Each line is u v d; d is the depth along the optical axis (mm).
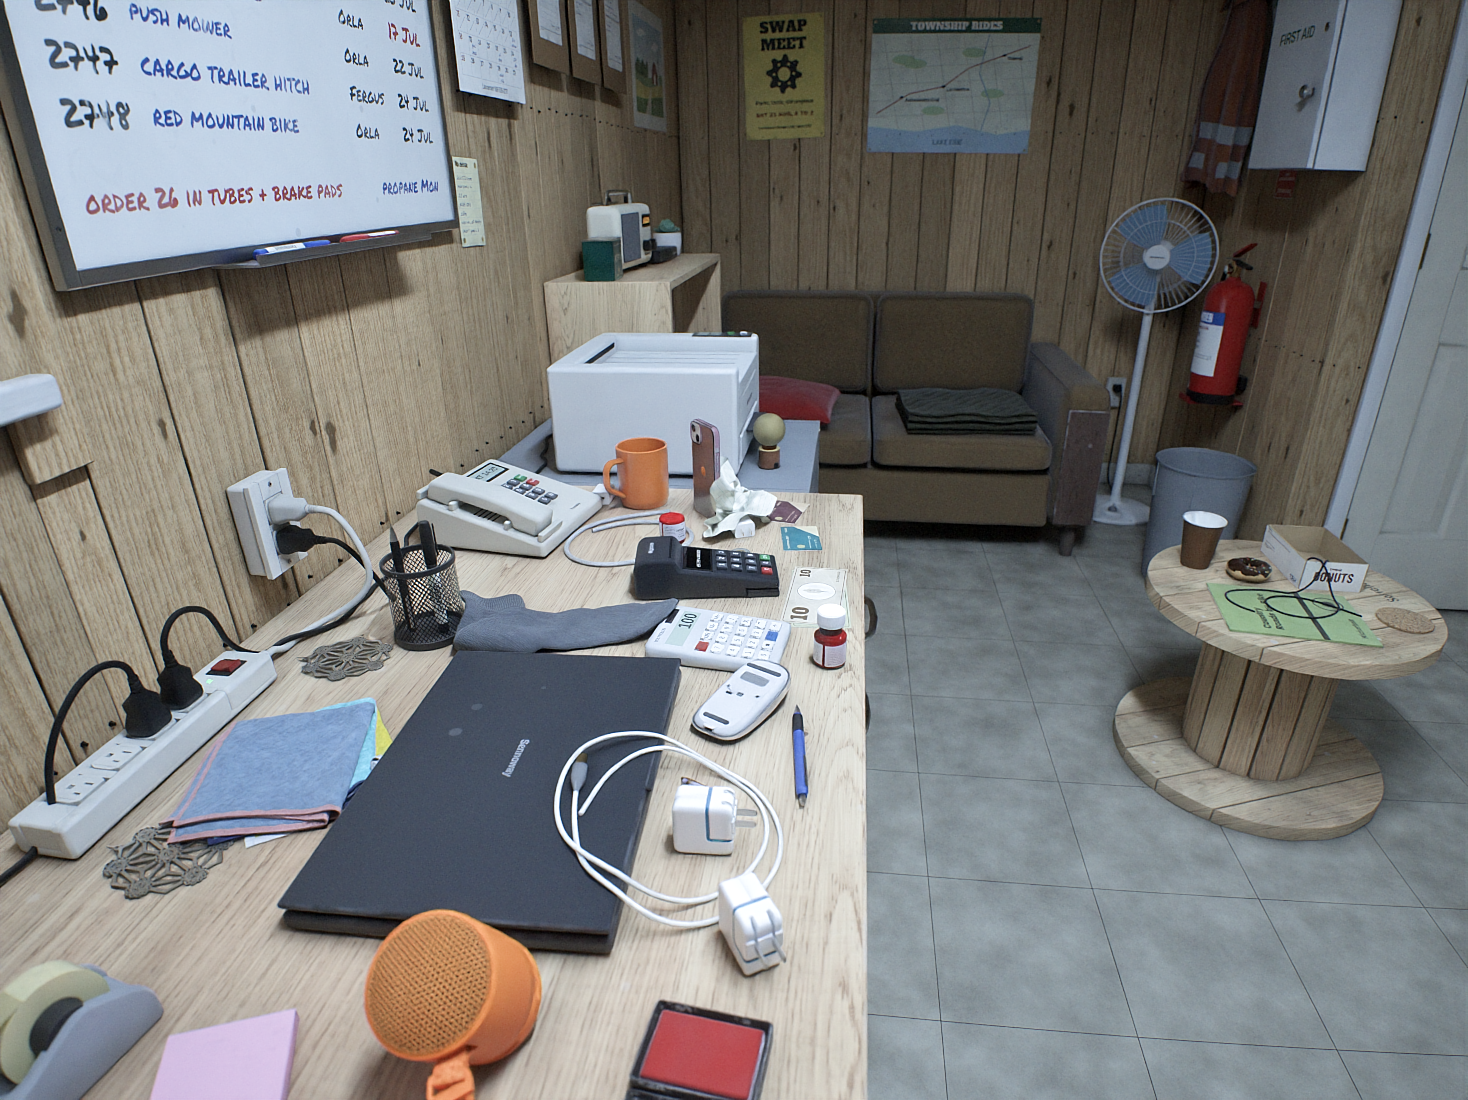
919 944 1411
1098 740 1913
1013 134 3003
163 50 767
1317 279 2230
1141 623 2406
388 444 1248
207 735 766
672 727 788
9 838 651
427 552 903
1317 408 2235
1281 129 2147
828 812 679
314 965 546
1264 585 1705
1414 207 1989
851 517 1261
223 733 758
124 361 769
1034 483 2713
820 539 1187
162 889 602
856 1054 487
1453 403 2183
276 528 951
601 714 761
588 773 685
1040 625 2407
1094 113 2938
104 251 721
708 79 3063
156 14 754
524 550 1136
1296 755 1691
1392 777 1760
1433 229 2010
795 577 1074
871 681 2157
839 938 565
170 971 539
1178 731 1881
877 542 2966
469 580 1083
